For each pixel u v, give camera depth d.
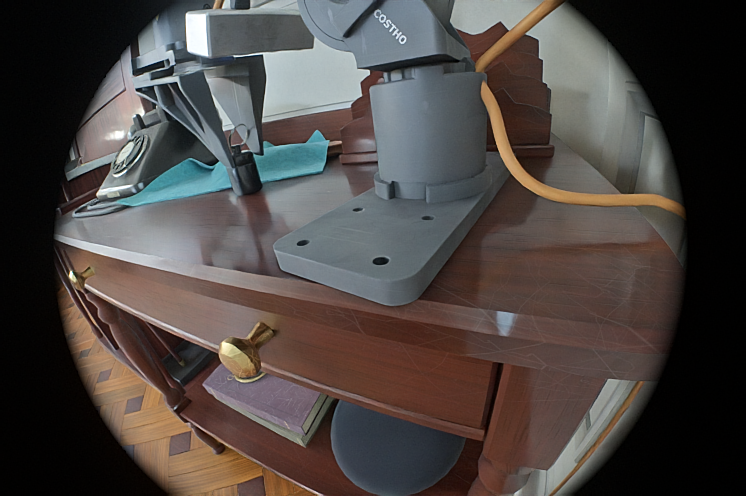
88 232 0.243
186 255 0.151
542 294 0.085
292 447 0.525
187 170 0.409
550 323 0.075
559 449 0.132
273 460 0.503
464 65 0.124
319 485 0.456
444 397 0.151
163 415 0.855
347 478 0.463
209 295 0.140
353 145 0.304
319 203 0.200
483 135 0.137
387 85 0.124
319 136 0.499
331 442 0.492
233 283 0.125
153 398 0.921
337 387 0.193
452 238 0.109
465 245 0.119
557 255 0.102
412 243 0.104
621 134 0.322
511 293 0.088
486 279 0.096
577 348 0.071
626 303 0.074
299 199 0.216
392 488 0.401
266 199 0.230
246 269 0.126
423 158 0.133
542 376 0.112
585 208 0.135
